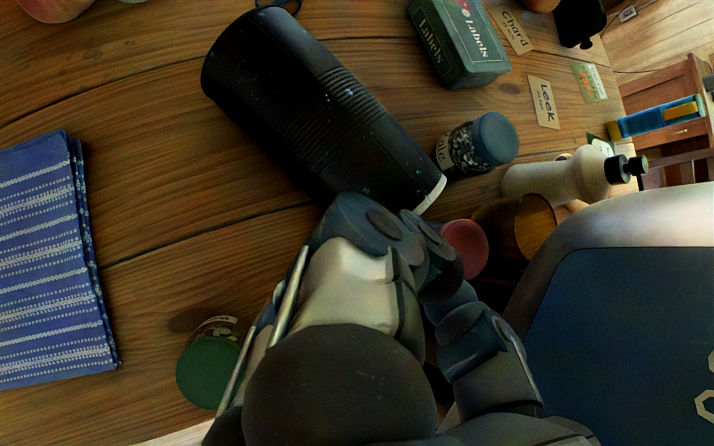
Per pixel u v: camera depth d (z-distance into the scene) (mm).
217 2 228
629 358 92
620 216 133
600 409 93
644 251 107
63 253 199
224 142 249
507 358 89
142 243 233
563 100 396
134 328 235
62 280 201
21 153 169
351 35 277
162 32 215
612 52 1439
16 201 177
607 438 84
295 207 276
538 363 131
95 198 214
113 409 230
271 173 266
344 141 190
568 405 105
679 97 913
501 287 248
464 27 267
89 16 185
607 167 225
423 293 83
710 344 67
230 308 264
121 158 219
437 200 325
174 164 236
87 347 209
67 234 195
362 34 281
